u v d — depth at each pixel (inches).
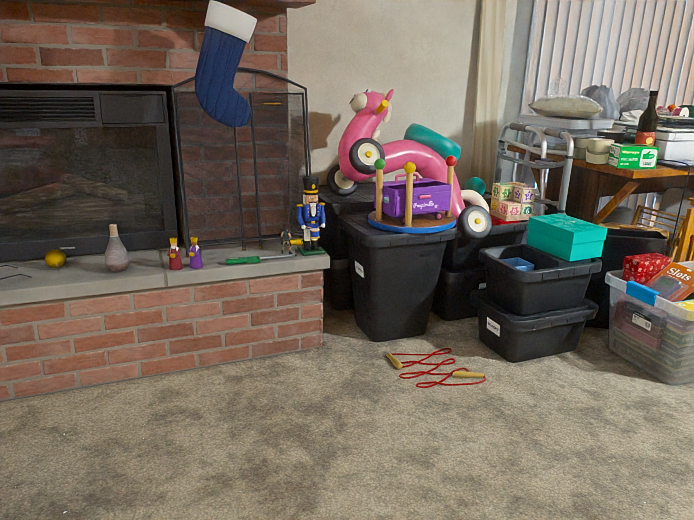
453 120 116.30
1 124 72.92
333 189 97.79
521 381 81.12
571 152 92.19
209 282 79.31
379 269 85.40
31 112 74.17
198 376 80.23
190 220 82.31
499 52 112.89
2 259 77.96
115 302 75.12
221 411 72.35
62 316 73.10
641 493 60.01
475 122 115.03
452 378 81.47
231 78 72.01
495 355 88.32
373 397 76.21
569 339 88.65
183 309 79.01
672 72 129.07
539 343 86.29
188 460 63.23
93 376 77.11
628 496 59.54
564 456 65.48
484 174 119.13
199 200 81.68
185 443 66.08
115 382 78.45
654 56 126.27
